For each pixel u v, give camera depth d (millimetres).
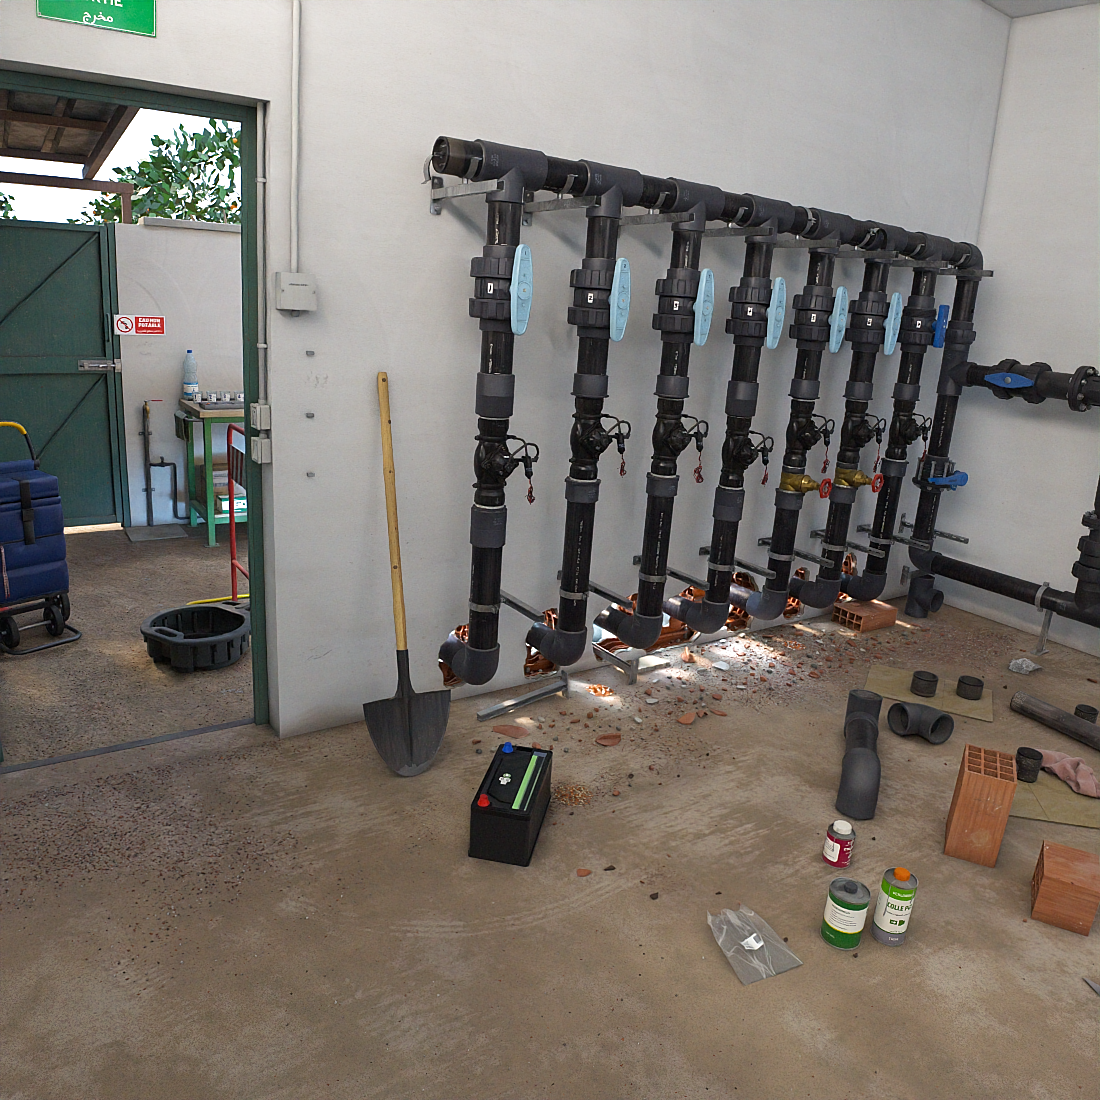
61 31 2078
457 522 3178
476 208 2883
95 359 5021
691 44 3202
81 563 4656
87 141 4378
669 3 3096
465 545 3226
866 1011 1943
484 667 3107
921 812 2801
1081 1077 1768
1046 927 2258
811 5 3495
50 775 2639
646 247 3340
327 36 2456
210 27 2273
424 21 2606
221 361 5442
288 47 2403
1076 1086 1745
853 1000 1976
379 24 2531
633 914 2234
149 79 2225
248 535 2873
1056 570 4480
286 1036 1768
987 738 3358
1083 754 3266
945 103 4173
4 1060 1629
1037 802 2891
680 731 3262
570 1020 1873
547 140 2966
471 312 2773
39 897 2101
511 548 3354
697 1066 1770
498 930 2141
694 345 3623
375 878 2301
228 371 5485
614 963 2055
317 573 2908
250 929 2070
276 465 2726
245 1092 1625
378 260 2737
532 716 3300
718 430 3843
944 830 2703
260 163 2487
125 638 3720
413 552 3104
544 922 2182
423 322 2886
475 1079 1703
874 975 2059
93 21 2108
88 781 2628
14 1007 1760
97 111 3828
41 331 4842
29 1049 1662
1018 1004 1978
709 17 3216
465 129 2783
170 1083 1626
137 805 2530
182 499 5532
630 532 3698
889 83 3897
